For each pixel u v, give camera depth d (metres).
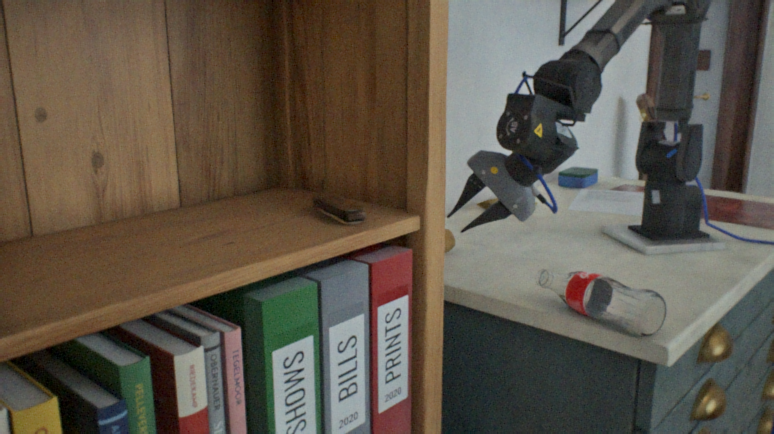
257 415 0.690
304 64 0.913
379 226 0.763
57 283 0.584
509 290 0.900
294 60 0.925
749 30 2.768
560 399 0.863
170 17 0.809
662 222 1.089
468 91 1.314
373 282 0.769
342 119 0.889
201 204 0.870
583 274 0.812
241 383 0.652
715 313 0.847
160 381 0.619
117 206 0.796
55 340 0.504
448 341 0.971
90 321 0.522
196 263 0.636
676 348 0.747
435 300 0.842
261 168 0.947
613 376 0.808
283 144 0.955
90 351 0.595
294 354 0.693
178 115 0.837
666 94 1.061
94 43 0.747
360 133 0.872
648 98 1.816
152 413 0.591
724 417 1.063
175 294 0.575
